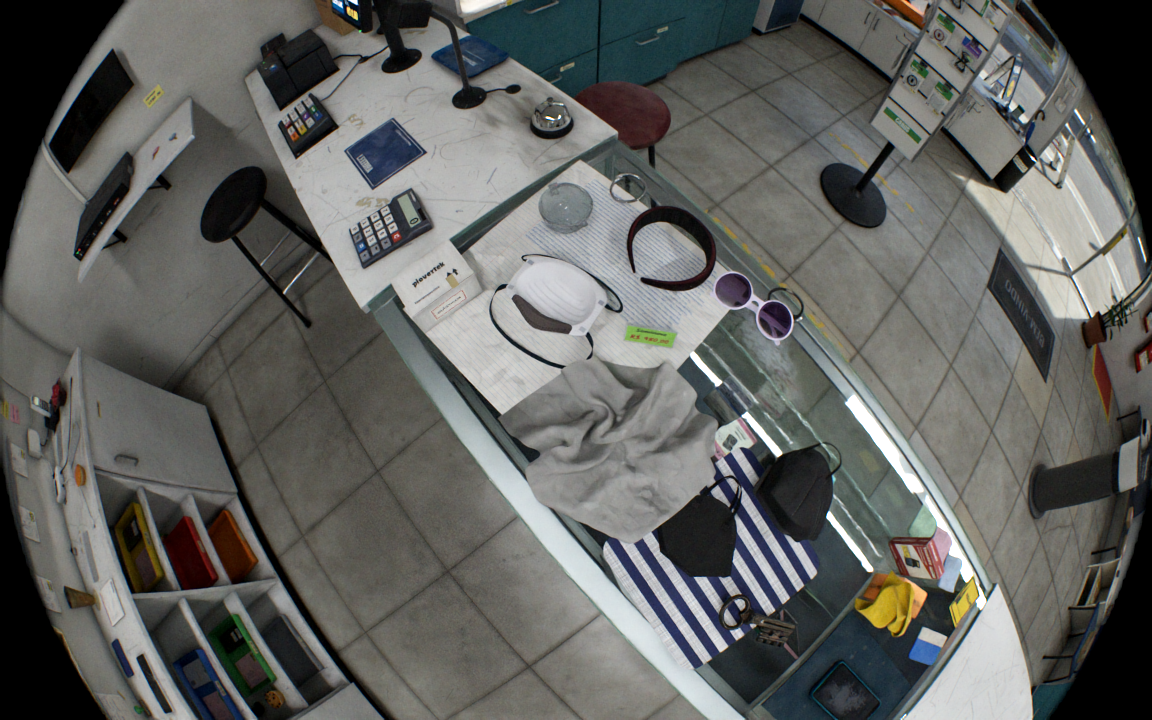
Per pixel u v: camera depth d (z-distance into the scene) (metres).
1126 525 0.788
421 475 1.522
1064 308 1.752
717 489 0.588
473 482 1.516
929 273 1.770
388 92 0.832
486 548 1.450
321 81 0.869
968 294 1.744
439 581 1.413
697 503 0.572
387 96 0.828
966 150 2.045
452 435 1.564
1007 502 1.418
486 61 0.848
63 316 0.776
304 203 0.742
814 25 2.413
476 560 1.438
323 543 1.439
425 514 1.482
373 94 0.834
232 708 0.672
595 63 1.635
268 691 0.895
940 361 1.635
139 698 0.429
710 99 2.064
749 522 0.573
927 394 1.590
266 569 1.301
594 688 1.301
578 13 1.326
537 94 0.810
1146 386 0.917
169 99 0.742
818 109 2.087
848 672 0.486
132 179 0.712
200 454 1.275
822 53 2.305
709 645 0.524
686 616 0.538
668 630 0.532
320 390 1.612
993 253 1.837
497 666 1.325
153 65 0.581
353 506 1.484
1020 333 1.679
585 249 0.695
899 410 1.573
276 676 0.951
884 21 1.847
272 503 1.476
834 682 0.483
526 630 1.367
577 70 1.611
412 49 0.880
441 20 0.596
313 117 0.785
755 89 2.111
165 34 0.529
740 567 0.555
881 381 1.611
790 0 2.036
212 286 1.475
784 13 2.149
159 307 1.274
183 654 0.720
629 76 1.845
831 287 1.733
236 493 1.432
